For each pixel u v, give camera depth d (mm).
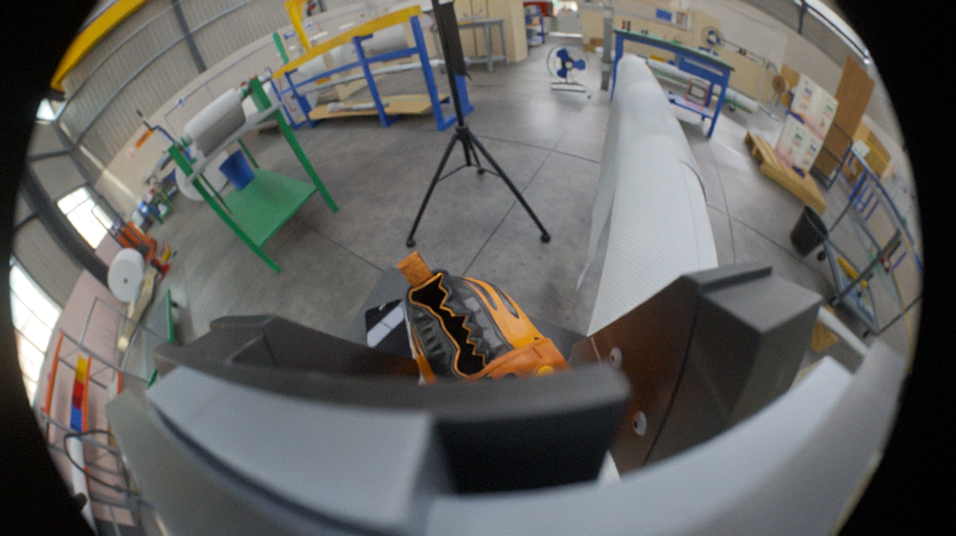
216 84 4852
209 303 1357
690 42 2683
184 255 1982
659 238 194
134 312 1386
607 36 1728
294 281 1292
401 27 4162
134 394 907
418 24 1249
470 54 3624
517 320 128
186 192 2296
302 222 1612
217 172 2675
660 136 282
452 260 1185
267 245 1561
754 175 1219
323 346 57
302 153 1203
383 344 332
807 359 456
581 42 4897
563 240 1149
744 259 878
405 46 4750
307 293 1223
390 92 3233
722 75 1060
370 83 1889
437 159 1723
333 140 2453
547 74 2767
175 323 1328
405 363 109
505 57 3126
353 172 1861
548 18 5463
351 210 1558
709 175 1273
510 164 1552
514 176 1473
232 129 913
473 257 1176
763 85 2015
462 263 1167
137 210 3862
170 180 4864
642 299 173
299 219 1645
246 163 1809
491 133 1840
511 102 2202
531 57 3582
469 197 1421
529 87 2453
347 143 2281
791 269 737
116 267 1429
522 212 1290
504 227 1250
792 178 956
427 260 1210
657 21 2913
